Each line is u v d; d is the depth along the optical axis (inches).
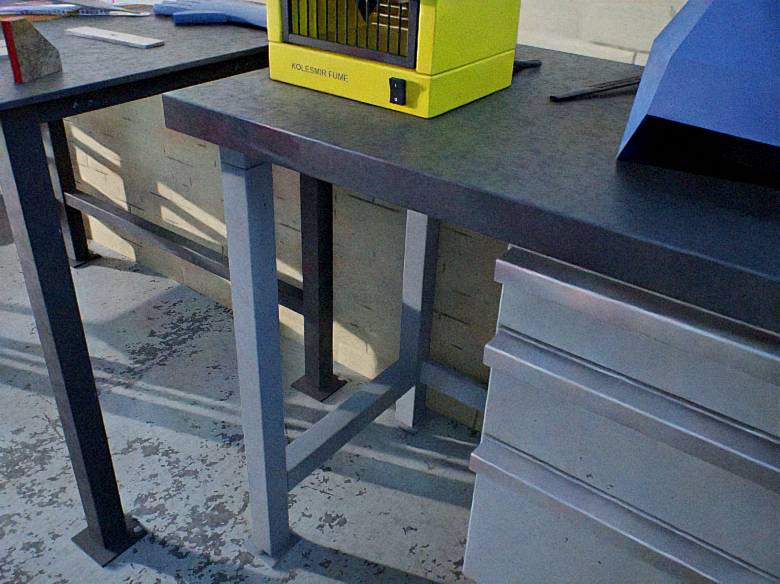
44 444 61.54
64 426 47.25
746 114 23.02
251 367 43.77
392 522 55.52
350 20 40.12
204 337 76.05
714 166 28.79
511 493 33.18
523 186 26.29
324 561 52.21
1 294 82.05
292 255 70.76
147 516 55.22
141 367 71.24
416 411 64.02
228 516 55.49
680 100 24.29
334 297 69.42
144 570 51.03
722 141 27.64
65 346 43.37
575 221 24.15
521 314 28.78
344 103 34.58
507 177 27.01
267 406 45.35
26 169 37.67
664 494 28.00
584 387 26.71
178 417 65.08
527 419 30.79
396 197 28.52
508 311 29.11
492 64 35.74
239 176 37.30
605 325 26.62
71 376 44.48
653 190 26.39
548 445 30.65
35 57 36.29
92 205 81.35
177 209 79.69
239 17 49.57
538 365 27.75
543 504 30.34
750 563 26.89
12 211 39.10
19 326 76.66
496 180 26.71
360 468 60.37
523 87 38.22
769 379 22.27
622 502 29.56
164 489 57.63
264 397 44.77
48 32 46.05
